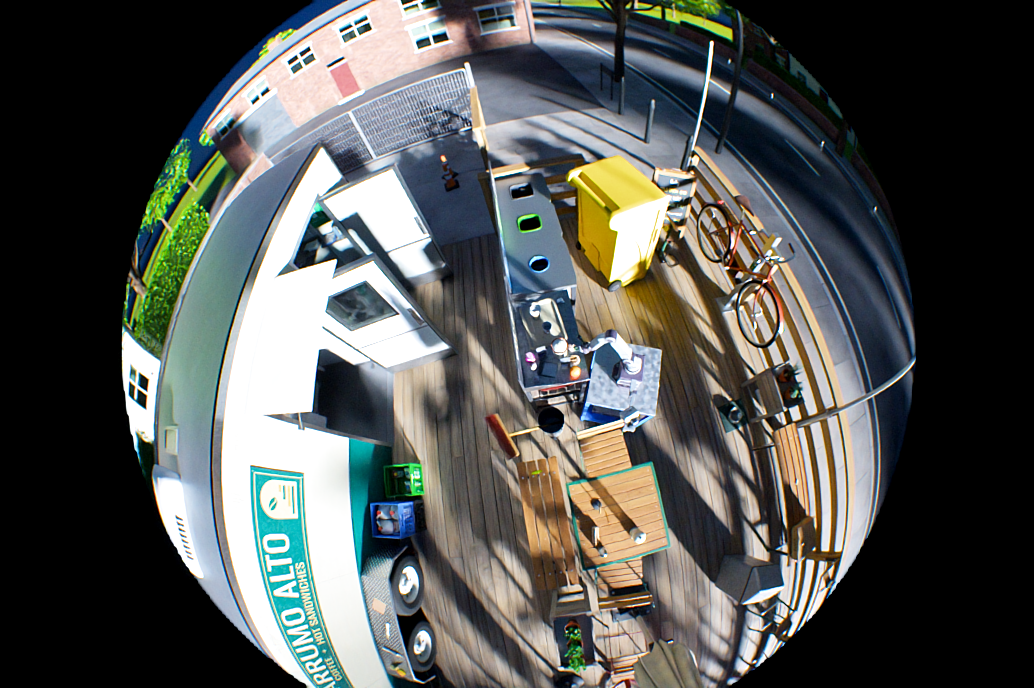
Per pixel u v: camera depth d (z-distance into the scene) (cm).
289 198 194.7
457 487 286.9
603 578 194.9
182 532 67.4
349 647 129.7
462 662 201.7
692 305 326.7
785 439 207.9
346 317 274.5
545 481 236.6
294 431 178.3
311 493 176.6
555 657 196.5
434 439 311.0
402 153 580.5
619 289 350.1
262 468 138.8
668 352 309.4
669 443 271.8
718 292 327.7
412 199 273.3
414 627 194.3
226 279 156.7
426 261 359.7
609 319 336.4
